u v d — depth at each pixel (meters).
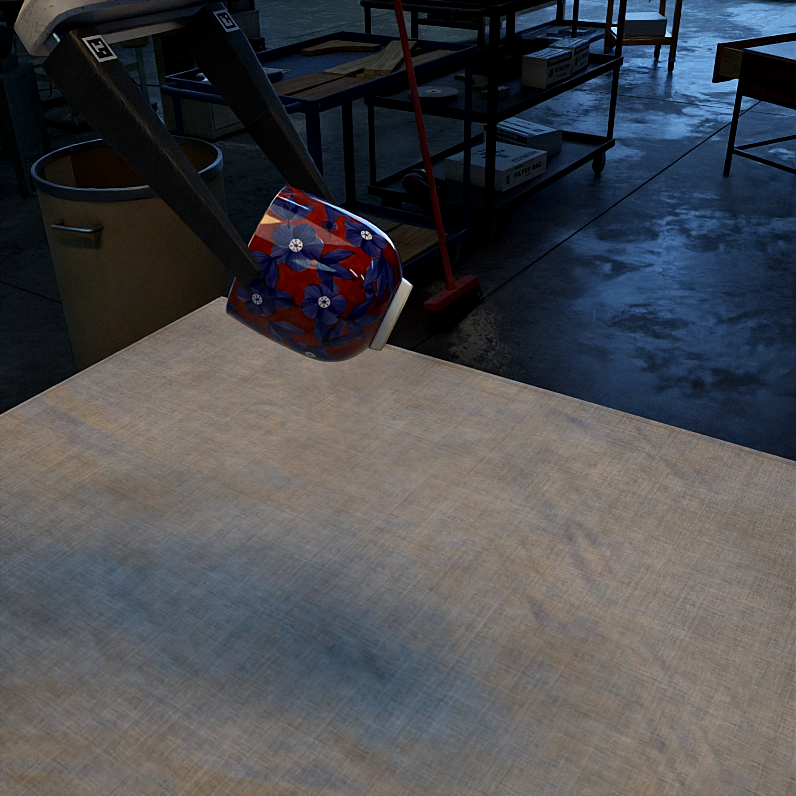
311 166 0.518
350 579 0.832
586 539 0.873
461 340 3.066
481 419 1.055
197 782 0.657
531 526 0.891
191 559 0.859
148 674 0.742
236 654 0.758
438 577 0.832
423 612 0.795
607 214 4.042
